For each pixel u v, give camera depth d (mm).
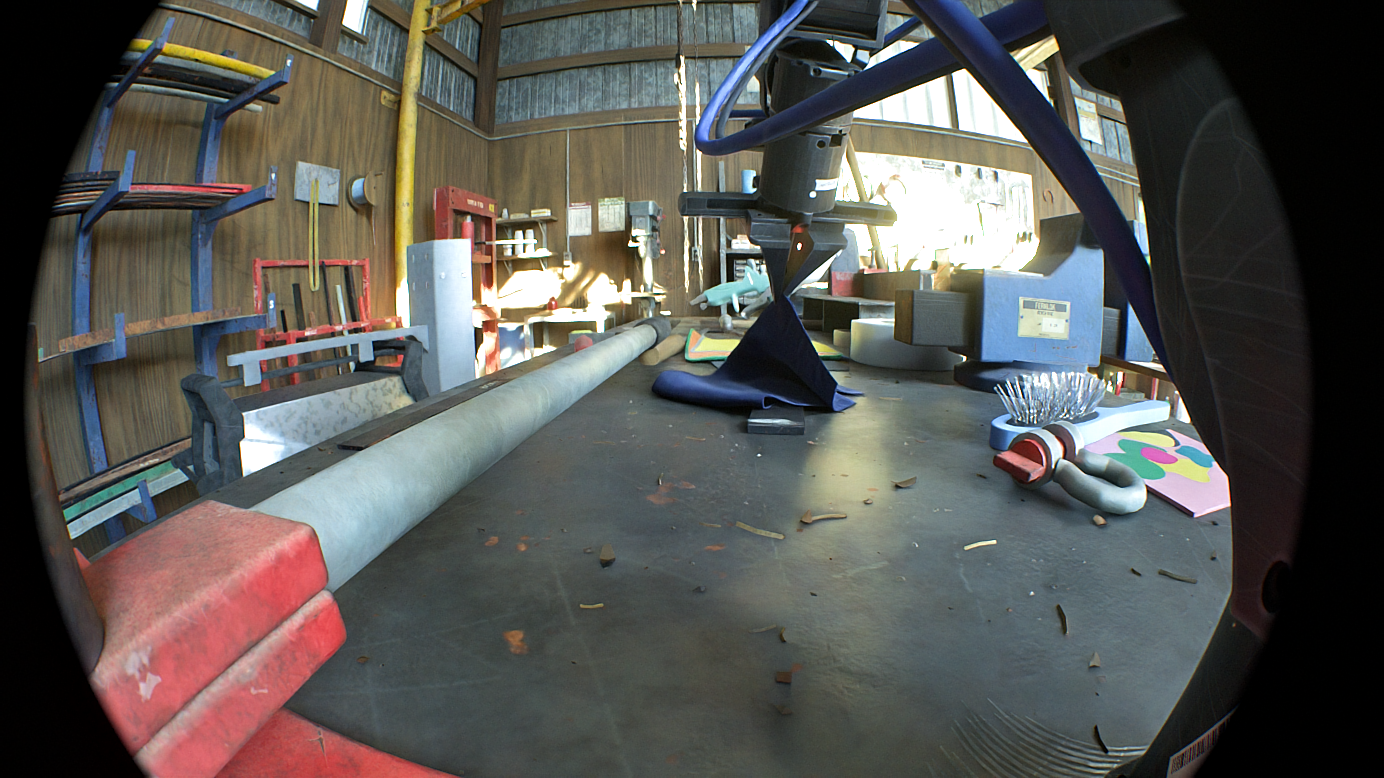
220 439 766
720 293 1550
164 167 1127
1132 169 3433
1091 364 440
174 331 1351
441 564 174
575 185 4073
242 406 892
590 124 3948
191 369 1460
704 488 250
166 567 51
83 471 852
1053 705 88
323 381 1189
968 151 3607
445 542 191
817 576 167
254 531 69
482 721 101
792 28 239
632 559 183
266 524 72
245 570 58
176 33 869
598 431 353
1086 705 83
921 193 3731
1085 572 142
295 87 1783
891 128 3665
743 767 90
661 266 4139
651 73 3969
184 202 1154
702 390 413
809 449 306
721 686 117
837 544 188
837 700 108
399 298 2798
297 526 74
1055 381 304
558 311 3881
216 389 764
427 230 3298
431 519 211
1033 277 433
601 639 137
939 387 489
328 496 95
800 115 122
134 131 886
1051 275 430
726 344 787
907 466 269
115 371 1041
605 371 327
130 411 1125
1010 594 140
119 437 1062
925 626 132
